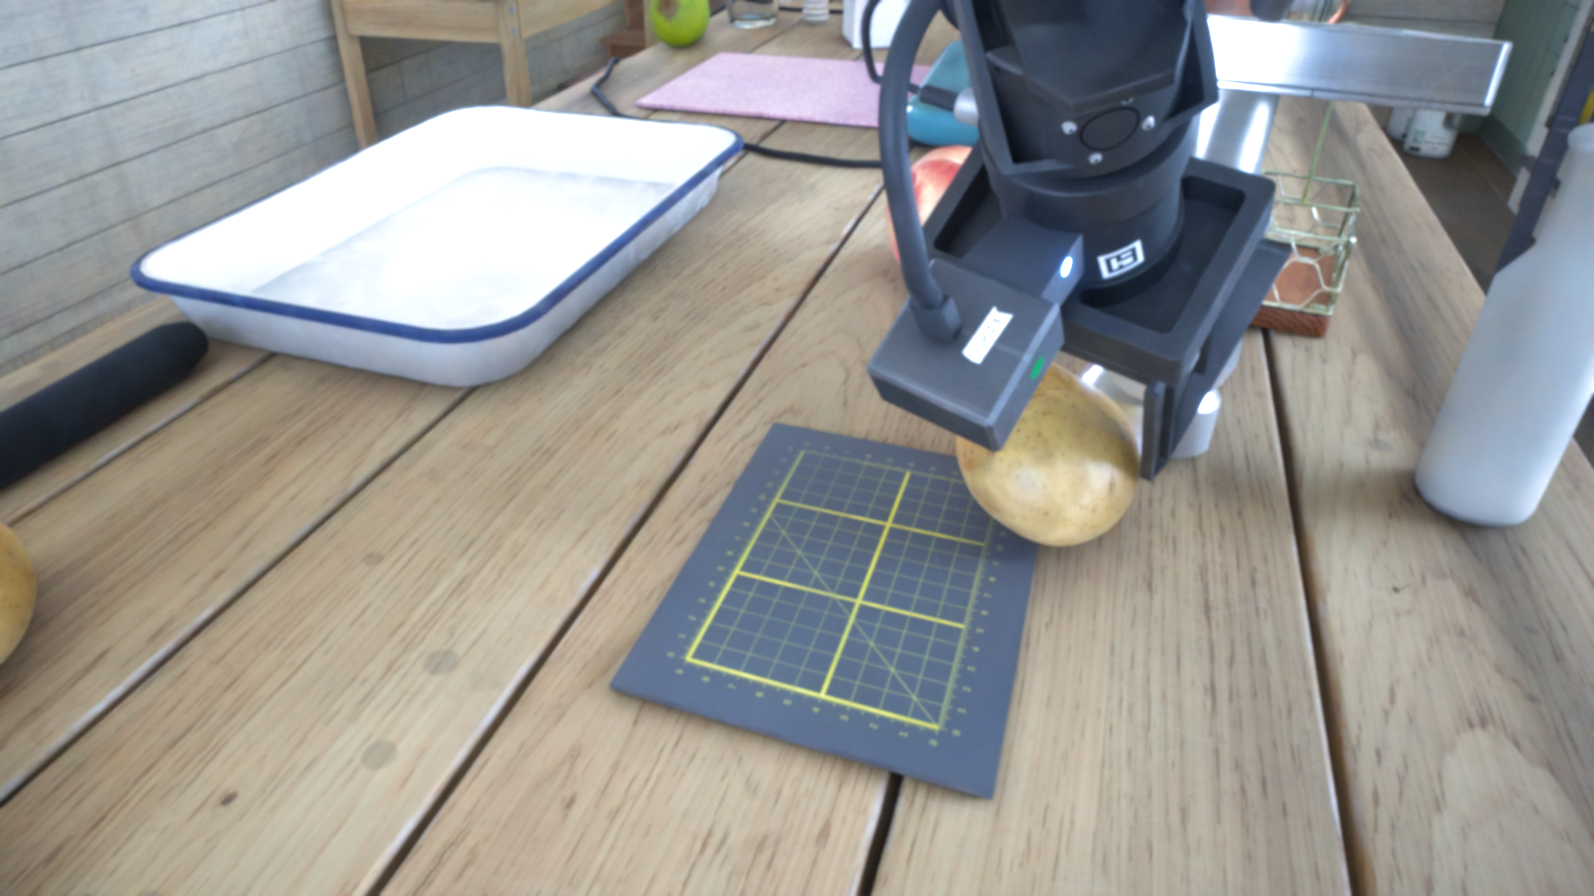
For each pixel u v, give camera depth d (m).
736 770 0.321
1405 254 0.661
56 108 2.318
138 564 0.415
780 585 0.390
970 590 0.385
